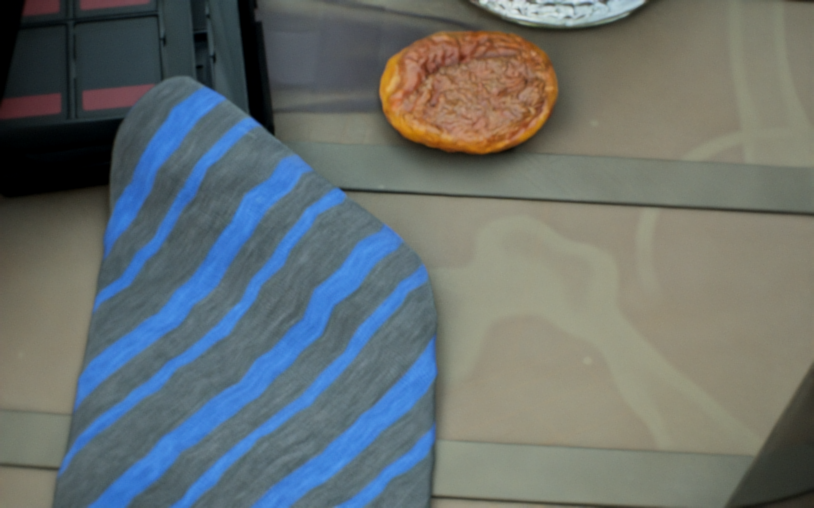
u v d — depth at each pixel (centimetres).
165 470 36.4
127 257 39.6
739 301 38.7
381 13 44.1
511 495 36.1
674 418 37.1
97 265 39.9
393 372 37.3
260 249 38.4
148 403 37.4
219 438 36.8
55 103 40.0
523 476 36.3
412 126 40.4
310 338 37.9
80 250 40.2
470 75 41.1
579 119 41.9
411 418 36.9
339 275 37.9
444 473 36.4
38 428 37.4
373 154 41.3
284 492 35.7
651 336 38.3
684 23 43.5
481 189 40.6
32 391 38.0
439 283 39.3
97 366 38.0
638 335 38.3
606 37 43.3
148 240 39.5
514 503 36.1
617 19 43.7
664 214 40.2
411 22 43.9
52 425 37.4
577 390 37.6
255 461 36.3
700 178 40.6
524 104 40.8
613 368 37.9
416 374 37.2
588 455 36.5
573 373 37.8
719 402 37.3
